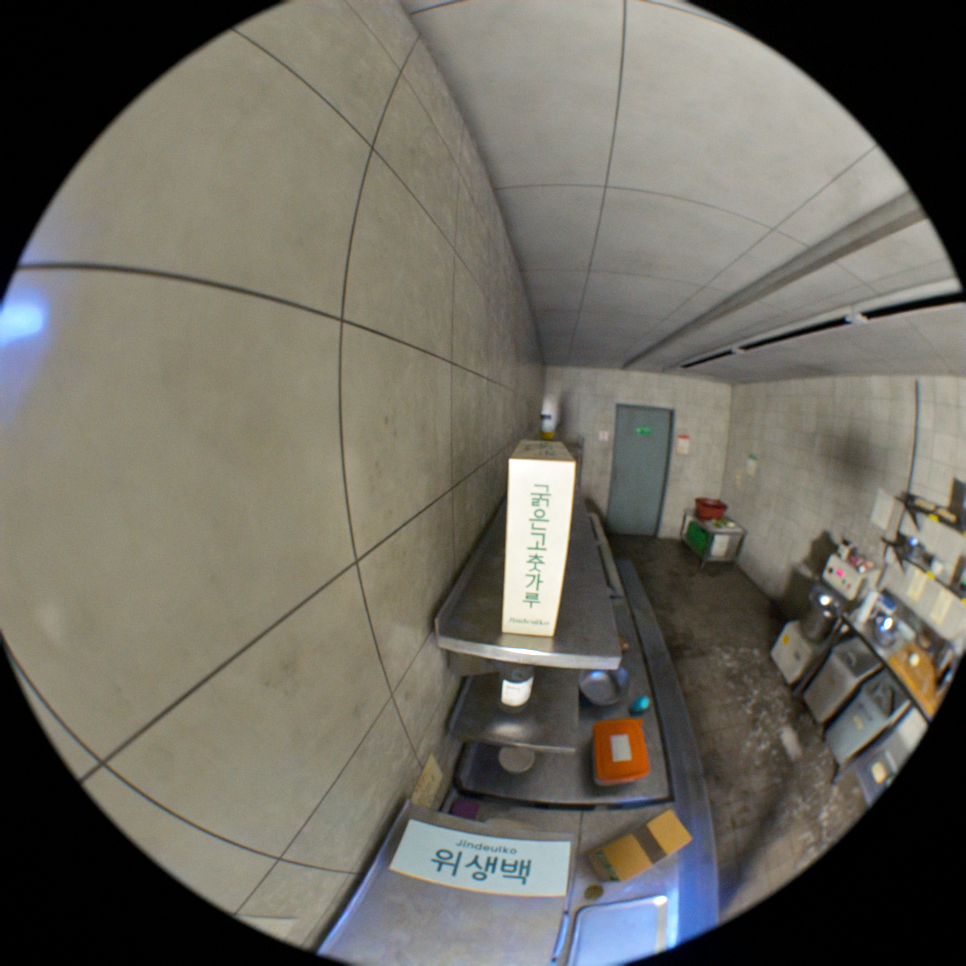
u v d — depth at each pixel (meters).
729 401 3.346
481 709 0.518
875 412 0.765
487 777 0.562
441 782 0.424
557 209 0.649
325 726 0.155
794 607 1.610
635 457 4.013
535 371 2.255
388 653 0.270
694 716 1.150
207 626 0.087
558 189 0.547
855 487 1.044
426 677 0.372
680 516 3.919
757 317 1.011
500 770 0.588
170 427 0.075
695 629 2.017
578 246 0.867
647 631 2.151
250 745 0.083
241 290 0.096
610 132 0.287
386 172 0.172
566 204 0.615
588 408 3.968
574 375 3.914
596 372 3.826
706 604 2.330
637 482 4.080
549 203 0.622
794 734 0.558
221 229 0.068
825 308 0.551
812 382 1.571
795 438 1.944
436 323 0.350
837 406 1.248
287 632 0.143
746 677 1.276
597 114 0.242
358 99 0.087
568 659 0.342
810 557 1.554
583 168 0.438
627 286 1.155
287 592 0.148
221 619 0.097
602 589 0.492
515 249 0.943
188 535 0.085
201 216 0.053
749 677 1.261
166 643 0.060
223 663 0.090
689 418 3.596
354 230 0.166
